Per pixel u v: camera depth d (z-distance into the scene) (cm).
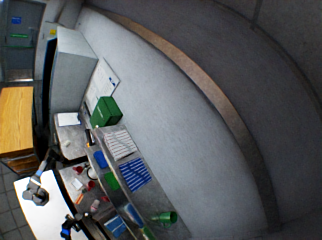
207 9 31.3
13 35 84.8
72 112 137.9
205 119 50.0
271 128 28.3
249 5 12.8
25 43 118.6
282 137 24.5
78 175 108.3
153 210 59.8
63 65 81.3
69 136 118.4
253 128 34.5
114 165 63.3
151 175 76.1
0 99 68.2
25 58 145.4
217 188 49.2
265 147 31.0
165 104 63.4
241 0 13.5
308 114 13.7
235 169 42.1
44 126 172.0
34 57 158.1
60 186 148.4
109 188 80.5
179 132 60.8
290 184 20.3
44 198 70.5
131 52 71.8
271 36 15.4
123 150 70.1
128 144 75.5
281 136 24.9
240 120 35.3
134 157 76.3
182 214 66.7
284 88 20.6
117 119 89.6
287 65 16.6
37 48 146.9
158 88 64.2
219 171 48.1
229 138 43.2
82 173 112.6
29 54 145.9
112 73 87.1
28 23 89.5
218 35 34.2
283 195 22.3
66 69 87.2
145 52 64.3
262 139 31.9
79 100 137.3
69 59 80.0
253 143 32.3
